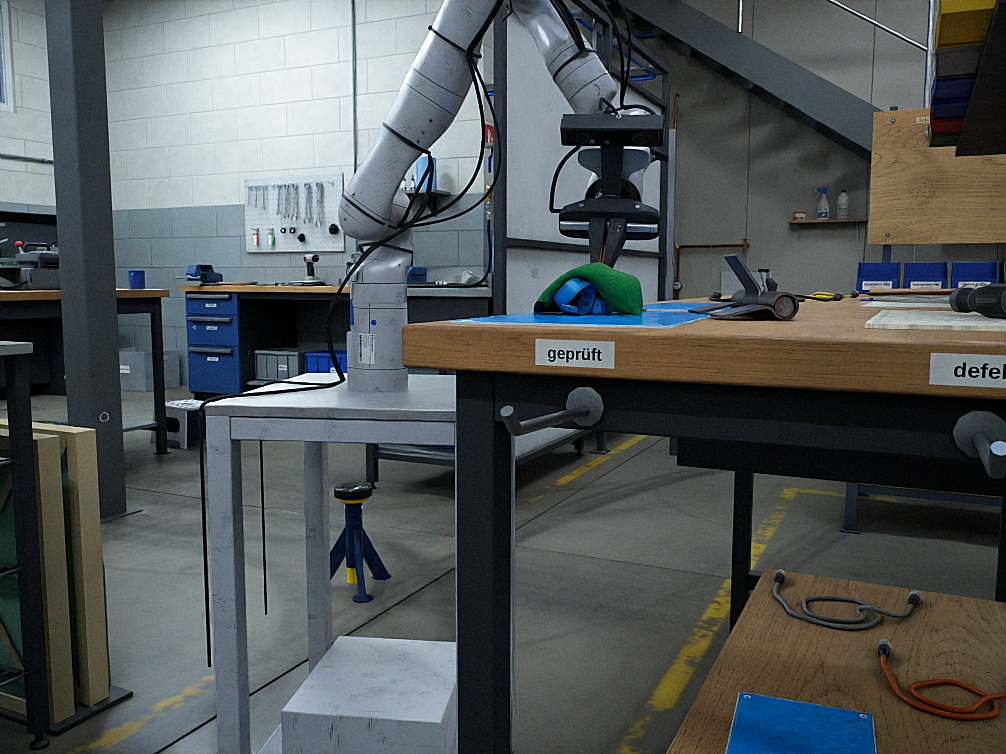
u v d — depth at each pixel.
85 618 1.809
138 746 1.696
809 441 0.667
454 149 5.989
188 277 6.074
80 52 3.101
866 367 0.616
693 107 7.897
